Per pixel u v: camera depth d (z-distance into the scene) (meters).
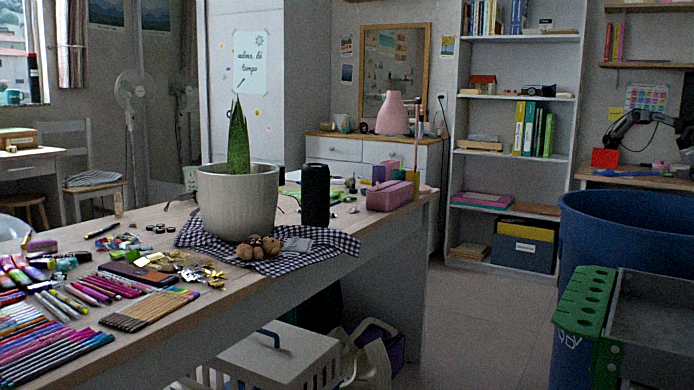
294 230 1.250
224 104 3.499
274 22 3.159
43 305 0.827
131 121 3.625
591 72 2.772
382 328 1.928
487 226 3.227
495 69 3.021
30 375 0.613
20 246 1.096
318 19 3.408
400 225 1.697
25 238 1.139
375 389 1.713
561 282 1.601
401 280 1.980
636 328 0.843
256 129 3.391
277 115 3.279
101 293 0.867
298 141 3.385
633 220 1.789
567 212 1.485
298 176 2.042
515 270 2.923
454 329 2.327
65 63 3.263
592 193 1.770
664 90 2.602
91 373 0.663
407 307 1.988
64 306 0.806
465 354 2.105
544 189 3.003
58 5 3.186
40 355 0.658
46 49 3.239
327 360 1.566
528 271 2.885
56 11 3.212
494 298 2.681
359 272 2.075
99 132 3.675
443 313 2.493
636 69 2.653
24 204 2.758
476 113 3.131
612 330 0.837
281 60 3.184
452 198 3.052
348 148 3.162
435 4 3.154
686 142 2.134
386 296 2.029
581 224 1.432
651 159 2.695
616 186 2.694
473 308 2.555
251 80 3.337
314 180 1.256
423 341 2.212
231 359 1.491
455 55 3.151
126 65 3.802
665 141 2.644
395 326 2.033
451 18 3.119
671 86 2.582
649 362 0.676
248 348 1.558
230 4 3.313
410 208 1.635
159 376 0.832
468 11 2.857
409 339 2.011
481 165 3.175
